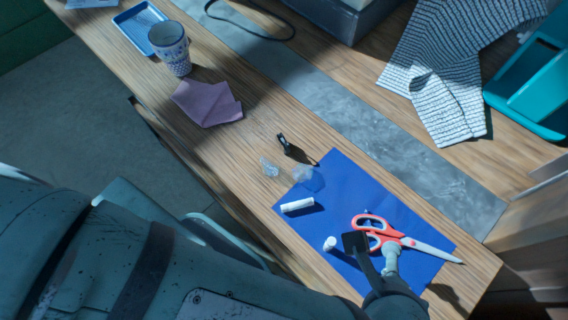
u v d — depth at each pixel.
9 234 0.132
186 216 1.300
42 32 1.990
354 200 0.650
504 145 0.700
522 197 0.607
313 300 0.209
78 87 1.950
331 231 0.623
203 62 0.827
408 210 0.637
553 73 0.606
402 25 0.871
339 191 0.659
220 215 1.568
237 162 0.696
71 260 0.140
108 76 1.983
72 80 1.976
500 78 0.761
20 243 0.131
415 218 0.630
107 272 0.148
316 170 0.682
